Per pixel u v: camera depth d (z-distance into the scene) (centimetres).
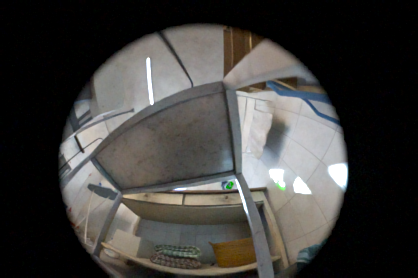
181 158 42.8
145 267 58.8
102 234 30.6
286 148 57.4
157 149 39.4
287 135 54.4
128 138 34.8
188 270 39.4
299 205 41.3
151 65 102.7
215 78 131.5
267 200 81.9
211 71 122.0
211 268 46.6
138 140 36.0
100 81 16.7
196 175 49.8
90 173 132.1
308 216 31.4
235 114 27.1
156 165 45.4
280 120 59.1
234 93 22.7
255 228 23.5
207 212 81.3
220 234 101.2
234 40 34.1
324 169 24.9
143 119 30.2
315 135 29.3
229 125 32.9
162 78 126.2
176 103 25.8
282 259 31.7
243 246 52.4
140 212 93.3
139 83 124.2
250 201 31.6
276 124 65.4
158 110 25.9
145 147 38.5
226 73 85.8
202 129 34.2
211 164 45.0
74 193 79.1
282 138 60.7
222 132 34.9
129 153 40.1
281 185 63.6
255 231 22.7
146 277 39.2
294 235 37.5
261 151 79.5
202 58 103.5
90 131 121.5
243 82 11.0
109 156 40.6
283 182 61.4
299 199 42.4
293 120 45.0
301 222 35.6
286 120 52.2
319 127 25.1
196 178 50.3
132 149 38.7
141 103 154.8
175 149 39.7
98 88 17.8
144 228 101.4
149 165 45.4
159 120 31.2
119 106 36.5
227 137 36.2
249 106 109.7
